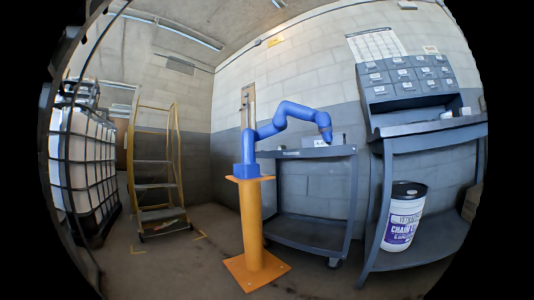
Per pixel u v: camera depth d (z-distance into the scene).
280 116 0.691
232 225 1.301
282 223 1.047
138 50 1.327
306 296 0.347
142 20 0.781
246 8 1.164
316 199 1.064
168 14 0.949
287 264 0.665
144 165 1.333
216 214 1.574
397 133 0.326
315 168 1.105
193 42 1.627
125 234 0.597
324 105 1.088
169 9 0.877
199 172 2.019
